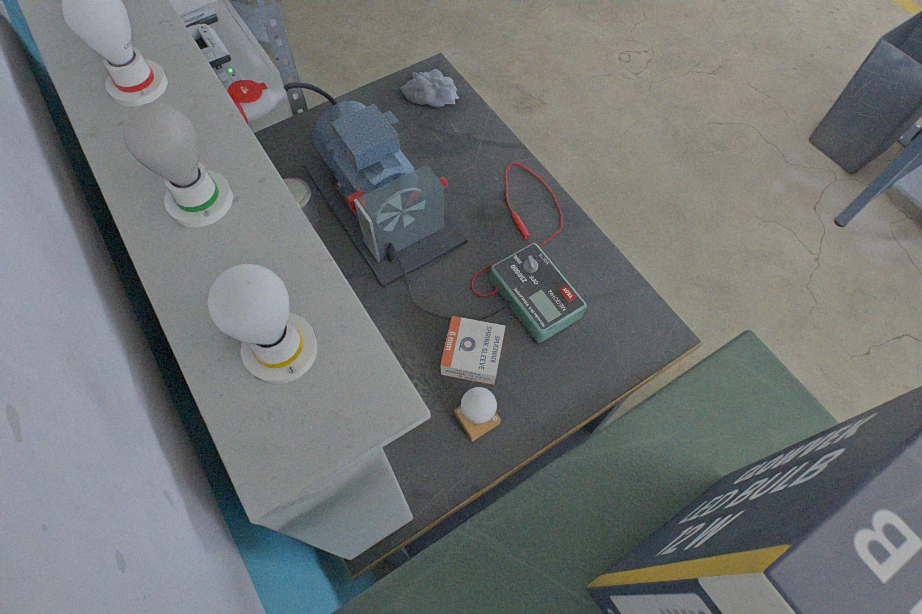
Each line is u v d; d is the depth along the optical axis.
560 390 1.056
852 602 0.080
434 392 1.051
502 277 1.099
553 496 0.201
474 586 0.188
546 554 0.193
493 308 1.130
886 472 0.088
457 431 1.019
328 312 0.549
